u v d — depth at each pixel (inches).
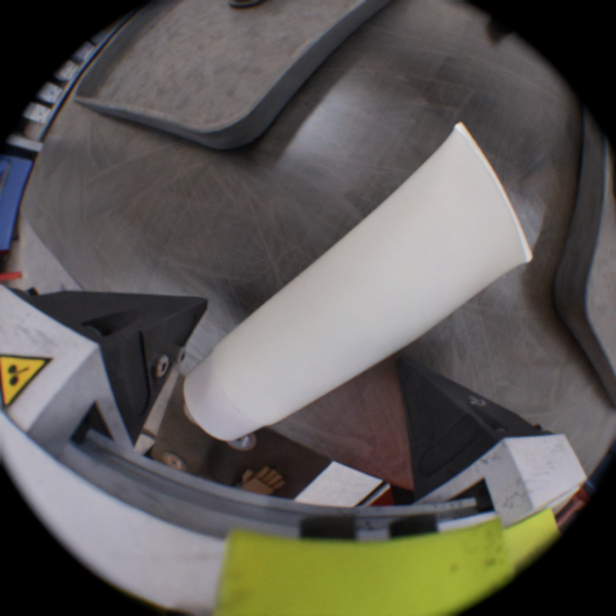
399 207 2.82
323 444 4.79
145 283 4.59
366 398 4.57
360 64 3.57
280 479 31.26
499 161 3.65
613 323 3.59
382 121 3.78
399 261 2.67
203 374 3.39
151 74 3.69
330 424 4.71
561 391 4.20
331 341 2.84
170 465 32.72
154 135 4.11
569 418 4.27
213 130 3.15
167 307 2.73
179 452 32.21
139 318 2.15
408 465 4.75
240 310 4.50
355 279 2.78
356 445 4.74
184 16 3.27
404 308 2.75
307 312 2.89
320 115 3.86
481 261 2.71
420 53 3.36
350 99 3.75
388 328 2.82
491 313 4.13
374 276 2.73
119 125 4.10
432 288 2.71
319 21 3.25
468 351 4.28
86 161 4.30
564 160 3.34
